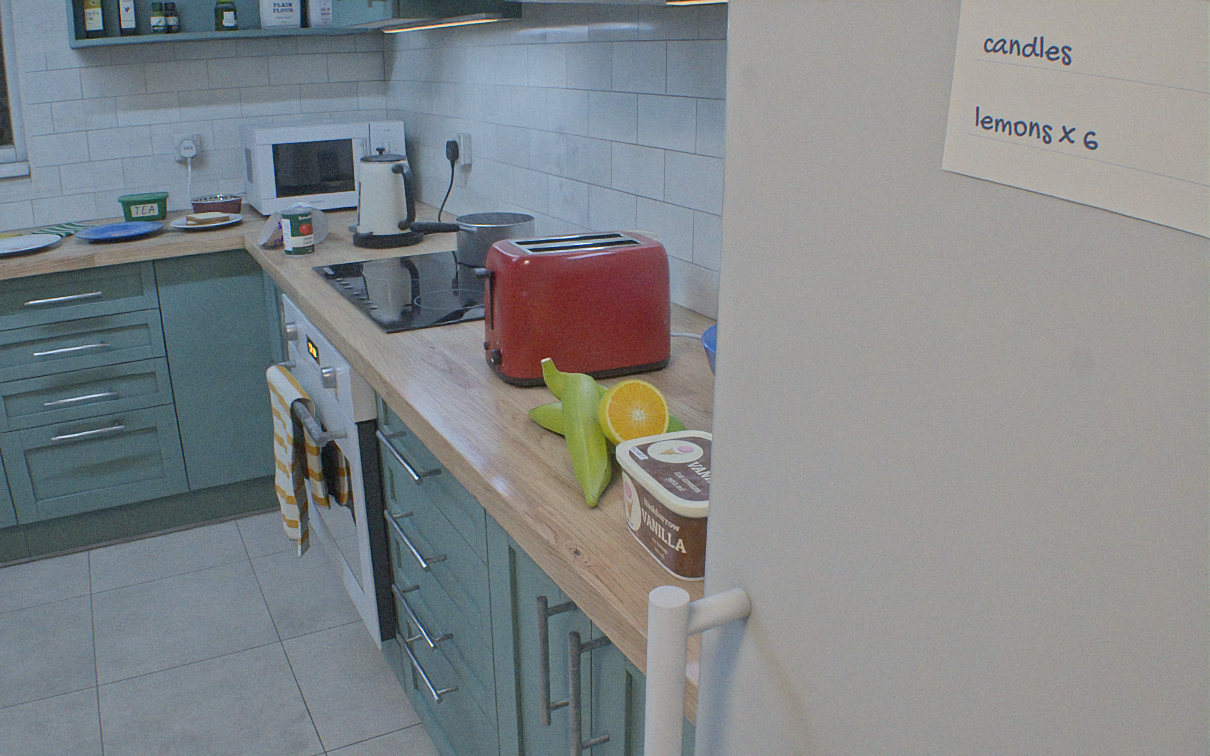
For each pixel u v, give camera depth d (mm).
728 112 455
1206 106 248
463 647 1415
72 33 2402
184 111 2847
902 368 382
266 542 2693
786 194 427
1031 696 345
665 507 828
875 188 377
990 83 316
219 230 2559
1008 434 338
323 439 1627
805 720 482
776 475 471
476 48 2395
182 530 2749
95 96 2697
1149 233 274
